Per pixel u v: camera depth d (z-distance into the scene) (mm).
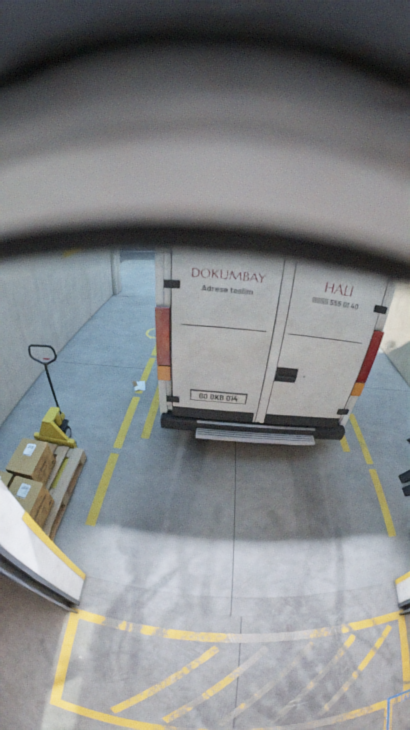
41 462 2410
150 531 2346
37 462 2337
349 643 1388
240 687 1187
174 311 2294
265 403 2749
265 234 137
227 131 108
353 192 113
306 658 1348
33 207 128
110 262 6562
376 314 2118
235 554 2194
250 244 141
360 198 114
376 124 88
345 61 69
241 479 2876
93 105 95
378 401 3995
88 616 1607
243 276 2075
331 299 2098
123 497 2620
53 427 2798
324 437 2917
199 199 126
